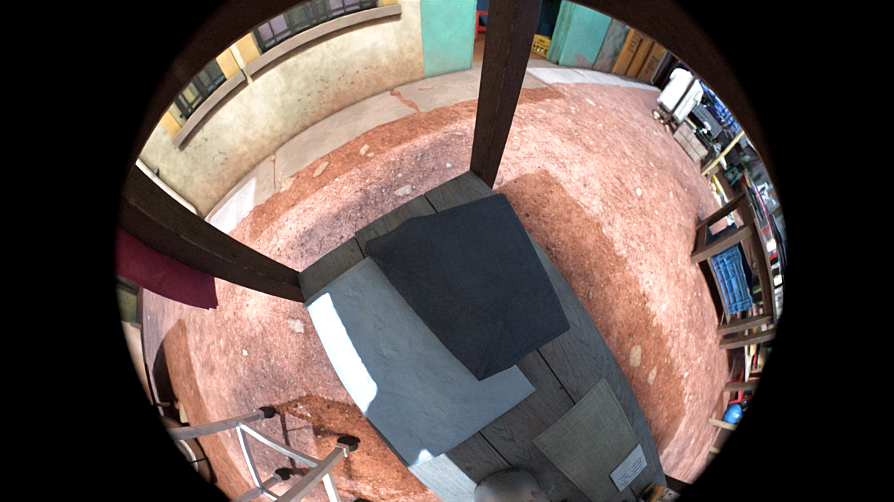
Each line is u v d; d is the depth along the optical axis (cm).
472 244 42.6
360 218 71.9
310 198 76.1
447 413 28.0
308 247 67.4
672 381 43.6
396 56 89.7
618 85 165.4
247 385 44.1
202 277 15.4
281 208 74.5
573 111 107.1
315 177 79.9
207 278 16.6
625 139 102.4
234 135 61.0
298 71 62.2
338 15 49.8
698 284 61.5
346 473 36.0
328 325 33.1
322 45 57.8
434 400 28.9
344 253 41.6
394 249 38.7
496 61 22.6
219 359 45.1
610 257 67.6
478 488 21.5
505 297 38.6
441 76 117.9
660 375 46.7
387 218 44.8
